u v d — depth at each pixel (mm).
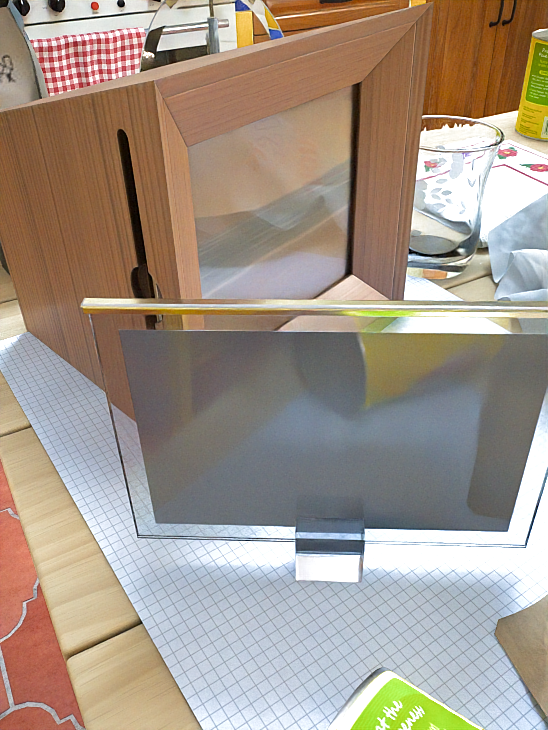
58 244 362
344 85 363
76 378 419
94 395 405
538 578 296
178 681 262
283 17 2122
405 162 412
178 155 279
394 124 396
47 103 304
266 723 248
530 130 760
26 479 352
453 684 259
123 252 312
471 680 260
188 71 251
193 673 264
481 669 263
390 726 174
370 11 2255
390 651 270
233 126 309
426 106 2569
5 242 420
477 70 2601
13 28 436
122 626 283
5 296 503
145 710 254
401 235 441
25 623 1227
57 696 1117
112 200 299
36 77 453
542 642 265
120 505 335
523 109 762
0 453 369
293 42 289
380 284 459
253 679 262
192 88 261
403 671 263
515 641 269
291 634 277
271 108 322
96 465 358
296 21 2149
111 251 321
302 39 293
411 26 367
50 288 398
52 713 1098
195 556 309
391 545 312
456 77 2569
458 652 269
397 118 395
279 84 309
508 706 252
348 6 2216
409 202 429
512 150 718
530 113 753
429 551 309
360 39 334
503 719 248
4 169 371
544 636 266
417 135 404
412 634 276
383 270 453
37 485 348
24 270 417
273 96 314
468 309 225
